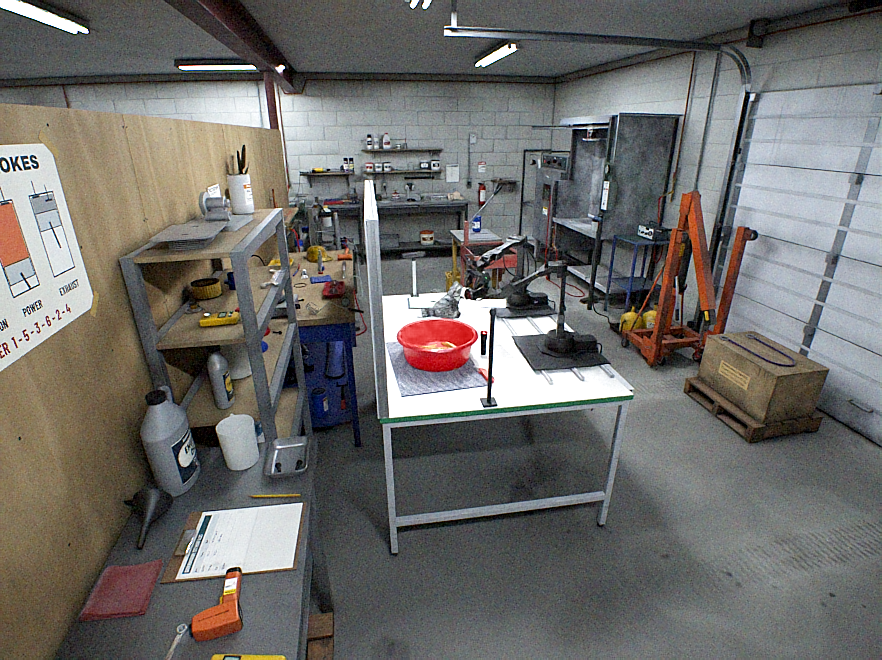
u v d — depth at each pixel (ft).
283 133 21.376
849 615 5.765
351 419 9.119
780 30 10.492
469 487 8.243
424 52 16.190
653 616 5.907
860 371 9.370
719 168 13.033
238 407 5.264
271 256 12.016
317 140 21.874
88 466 3.478
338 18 11.324
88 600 3.195
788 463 8.682
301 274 10.589
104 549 3.569
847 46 9.116
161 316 5.064
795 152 10.447
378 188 23.281
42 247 3.132
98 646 2.909
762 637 5.571
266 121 21.126
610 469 6.869
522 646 5.585
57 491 3.083
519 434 9.710
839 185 9.494
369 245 4.962
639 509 7.690
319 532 5.390
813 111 9.896
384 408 5.822
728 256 12.792
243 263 4.416
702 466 8.672
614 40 10.500
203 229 4.737
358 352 13.428
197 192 6.547
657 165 14.951
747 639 5.558
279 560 3.585
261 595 3.308
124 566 3.477
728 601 6.062
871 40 8.630
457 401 6.210
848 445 9.140
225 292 6.102
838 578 6.297
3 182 2.777
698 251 11.455
